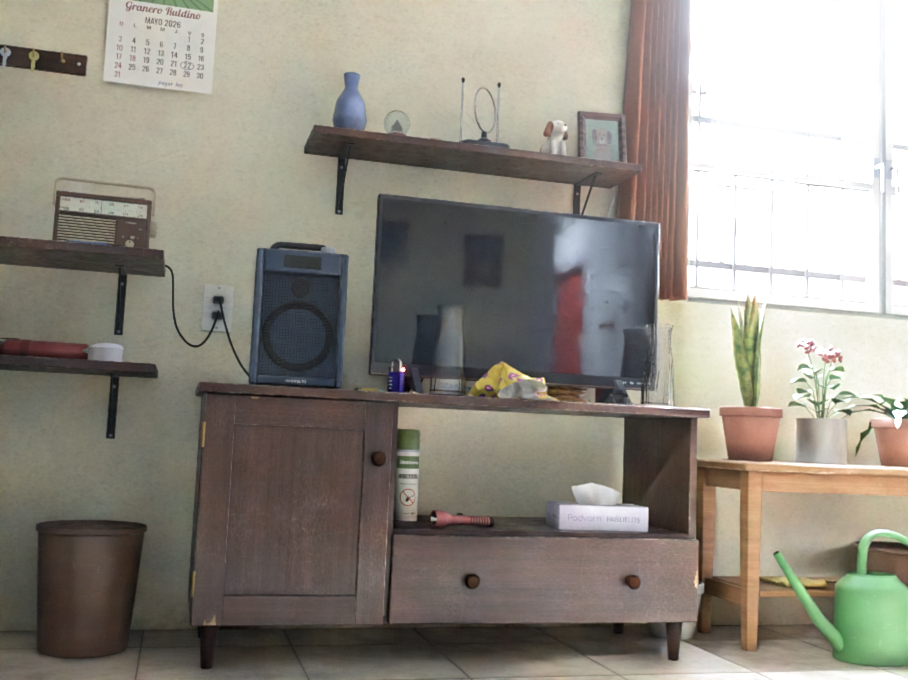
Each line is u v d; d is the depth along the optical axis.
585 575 2.212
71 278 2.392
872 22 3.105
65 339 2.377
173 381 2.434
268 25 2.572
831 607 2.861
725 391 2.830
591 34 2.814
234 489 2.036
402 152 2.514
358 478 2.105
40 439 2.344
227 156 2.515
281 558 2.049
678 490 2.369
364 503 2.096
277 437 2.067
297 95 2.576
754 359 2.608
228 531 2.026
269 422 2.059
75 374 2.376
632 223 2.508
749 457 2.555
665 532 2.326
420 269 2.351
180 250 2.465
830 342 2.935
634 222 2.510
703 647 2.450
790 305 2.947
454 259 2.375
